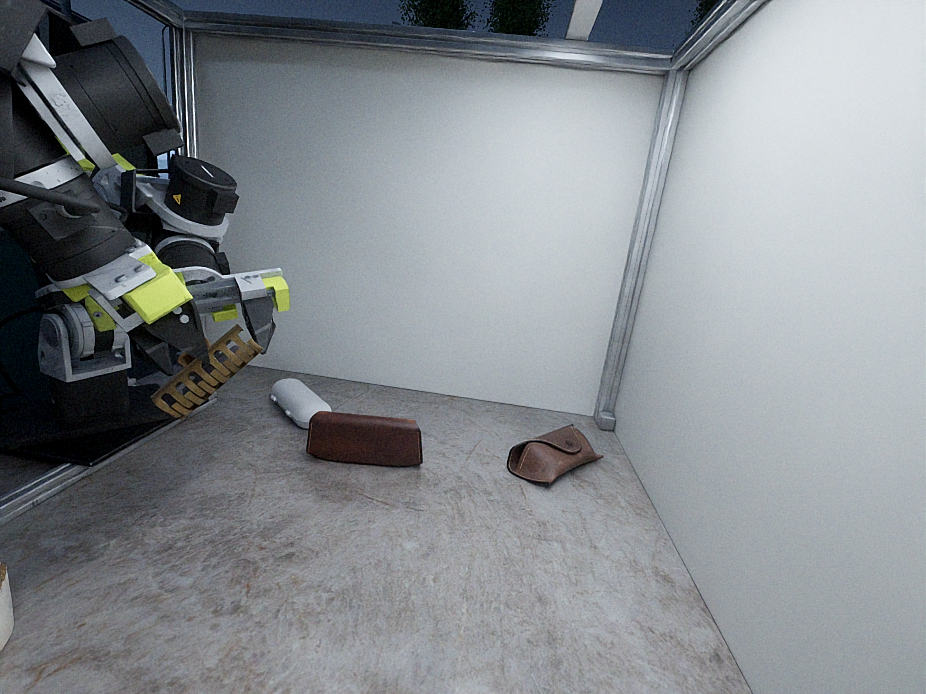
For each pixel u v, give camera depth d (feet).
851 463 0.919
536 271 2.634
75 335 1.702
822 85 1.172
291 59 2.472
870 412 0.890
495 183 2.529
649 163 2.351
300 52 2.457
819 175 1.140
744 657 1.166
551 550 1.562
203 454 1.890
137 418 1.897
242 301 1.341
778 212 1.299
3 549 1.271
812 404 1.057
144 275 0.790
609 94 2.347
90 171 1.469
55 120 0.752
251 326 1.299
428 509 1.709
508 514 1.737
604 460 2.270
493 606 1.296
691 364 1.739
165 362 1.150
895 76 0.934
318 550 1.431
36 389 4.377
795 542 1.046
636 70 2.273
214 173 1.396
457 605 1.284
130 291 0.784
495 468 2.067
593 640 1.220
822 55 1.186
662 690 1.098
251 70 2.510
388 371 2.909
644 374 2.258
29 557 1.257
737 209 1.543
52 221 0.780
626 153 2.413
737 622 1.219
